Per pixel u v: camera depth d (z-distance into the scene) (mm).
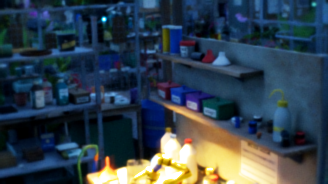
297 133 1821
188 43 2511
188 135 2783
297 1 14666
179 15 2929
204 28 16555
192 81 2667
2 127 3868
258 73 2074
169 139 2722
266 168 2142
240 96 2267
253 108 2184
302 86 1871
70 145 3969
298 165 1942
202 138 2640
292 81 1922
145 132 4571
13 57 3475
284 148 1804
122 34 4260
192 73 2657
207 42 2477
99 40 4169
